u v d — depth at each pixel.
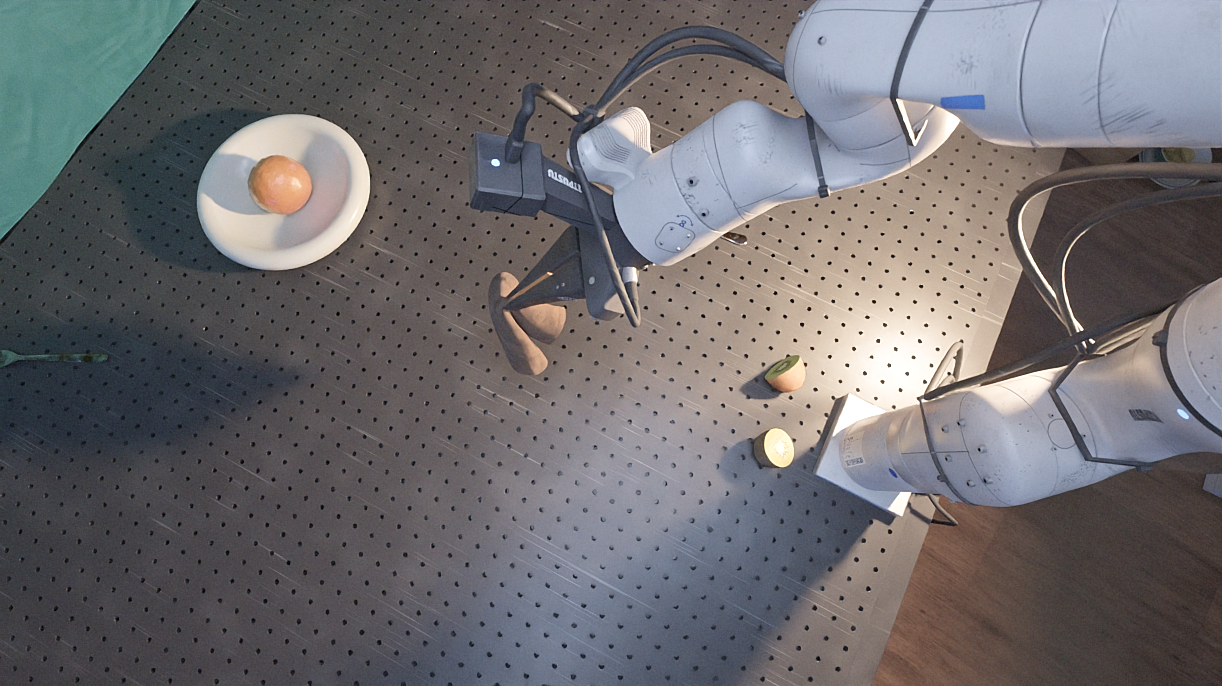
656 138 0.869
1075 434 0.410
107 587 0.723
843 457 0.721
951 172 0.850
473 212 0.842
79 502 0.749
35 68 0.786
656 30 0.916
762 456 0.717
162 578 0.725
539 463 0.755
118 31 0.854
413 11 0.929
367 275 0.820
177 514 0.744
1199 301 0.284
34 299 0.817
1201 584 1.510
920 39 0.256
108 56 0.857
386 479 0.752
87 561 0.731
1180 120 0.200
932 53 0.252
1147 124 0.208
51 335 0.804
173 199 0.852
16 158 0.808
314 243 0.787
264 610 0.715
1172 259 1.728
